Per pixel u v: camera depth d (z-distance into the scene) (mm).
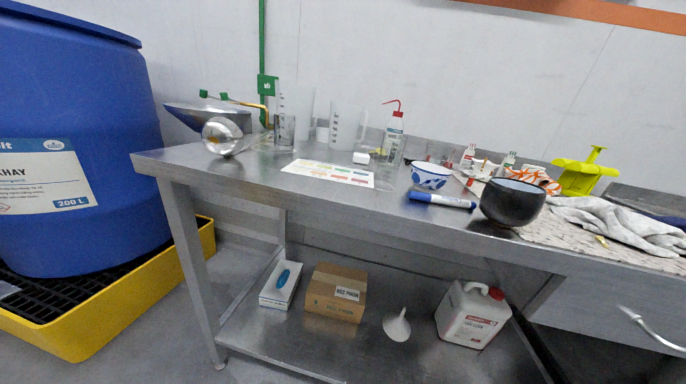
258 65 872
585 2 594
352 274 858
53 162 564
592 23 610
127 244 784
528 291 358
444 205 368
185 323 871
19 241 600
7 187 532
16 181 535
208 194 1238
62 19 494
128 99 680
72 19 510
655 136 690
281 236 1110
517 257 290
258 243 1320
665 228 312
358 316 753
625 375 753
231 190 345
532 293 349
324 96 872
